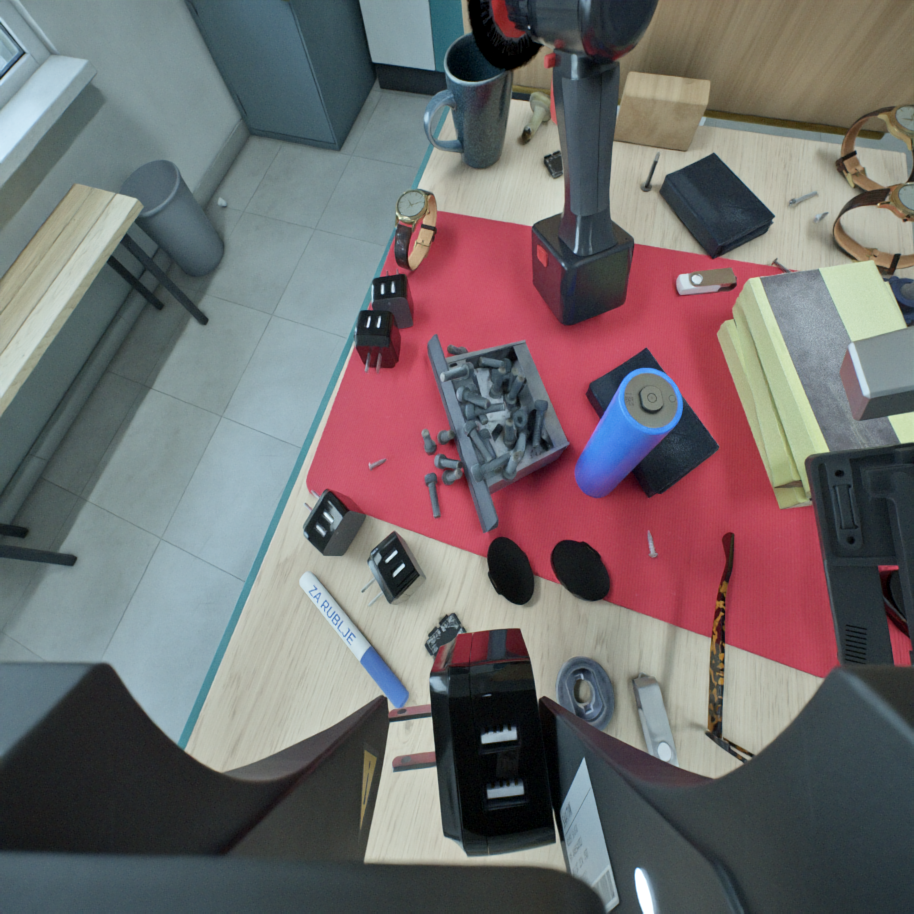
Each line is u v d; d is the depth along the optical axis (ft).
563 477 1.179
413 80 6.568
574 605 1.072
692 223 1.401
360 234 5.786
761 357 1.050
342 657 1.094
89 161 4.797
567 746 0.308
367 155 6.345
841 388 0.948
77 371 5.182
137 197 5.282
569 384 1.277
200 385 5.207
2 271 4.283
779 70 1.434
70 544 4.654
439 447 1.255
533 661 1.039
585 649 1.035
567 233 1.146
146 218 4.923
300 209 6.104
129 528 4.637
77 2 4.370
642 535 1.100
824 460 0.636
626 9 0.764
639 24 0.785
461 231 1.546
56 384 4.992
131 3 4.841
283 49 5.402
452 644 0.454
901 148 5.204
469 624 1.086
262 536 4.421
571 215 1.113
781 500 1.077
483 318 1.399
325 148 6.510
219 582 4.302
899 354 0.515
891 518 0.576
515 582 1.061
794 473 0.999
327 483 1.257
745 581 1.034
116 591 4.399
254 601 1.172
